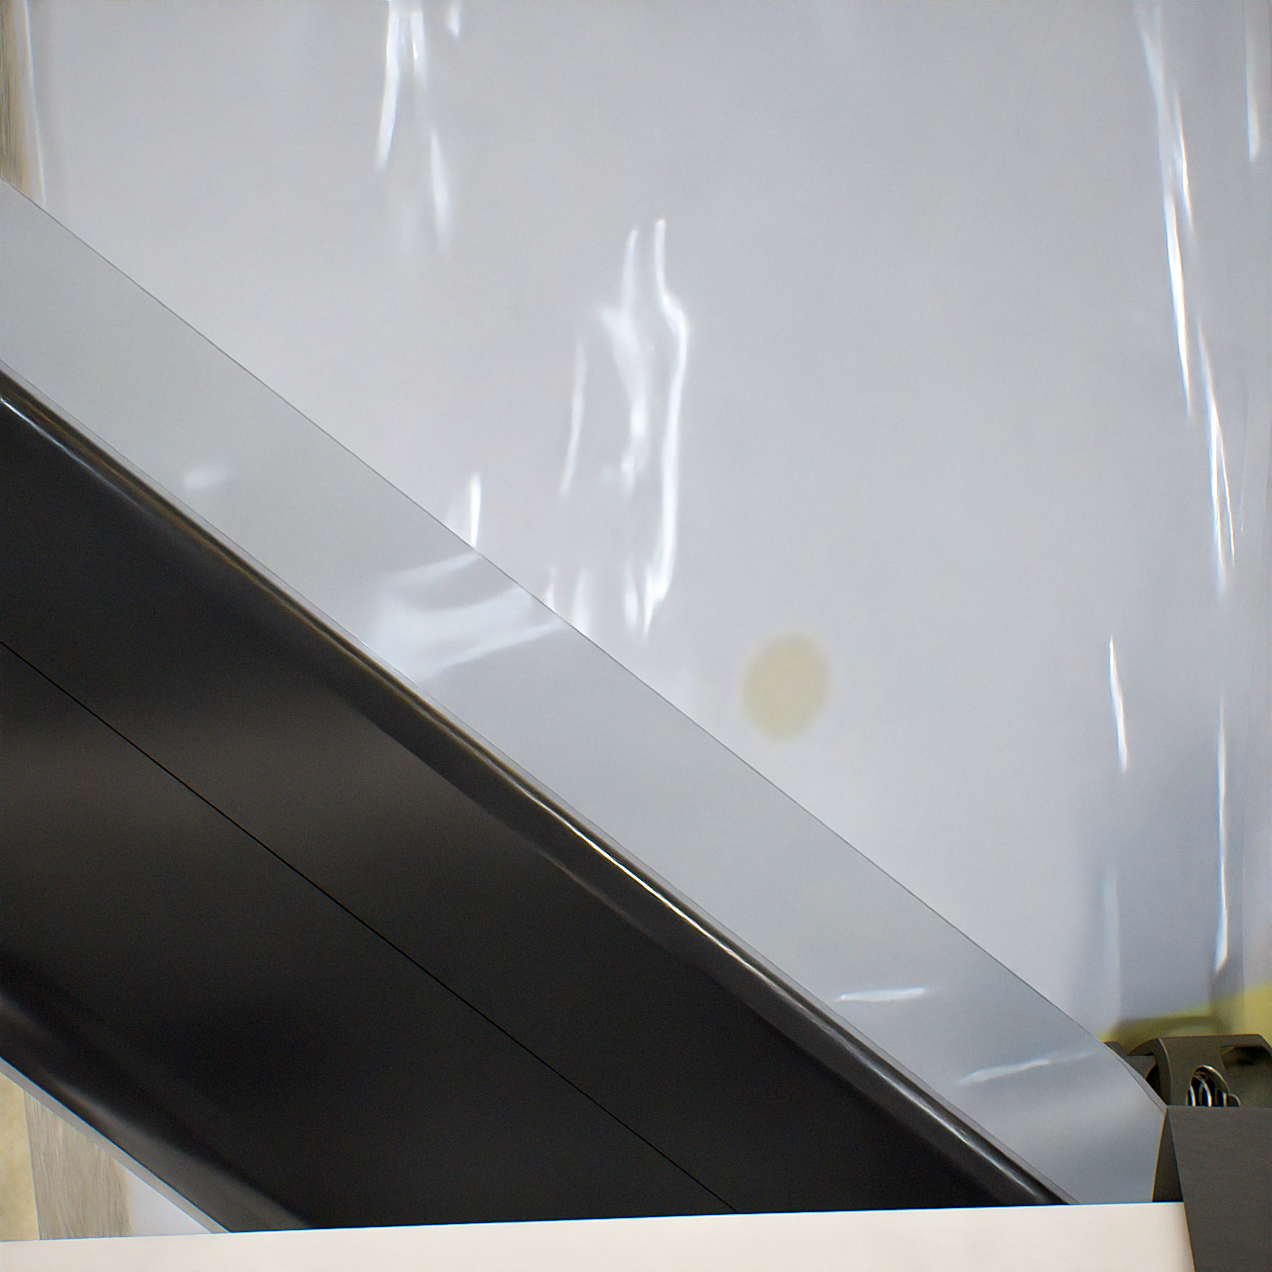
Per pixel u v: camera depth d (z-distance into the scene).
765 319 0.333
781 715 0.344
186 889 0.093
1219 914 0.391
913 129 0.339
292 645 0.092
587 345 0.320
